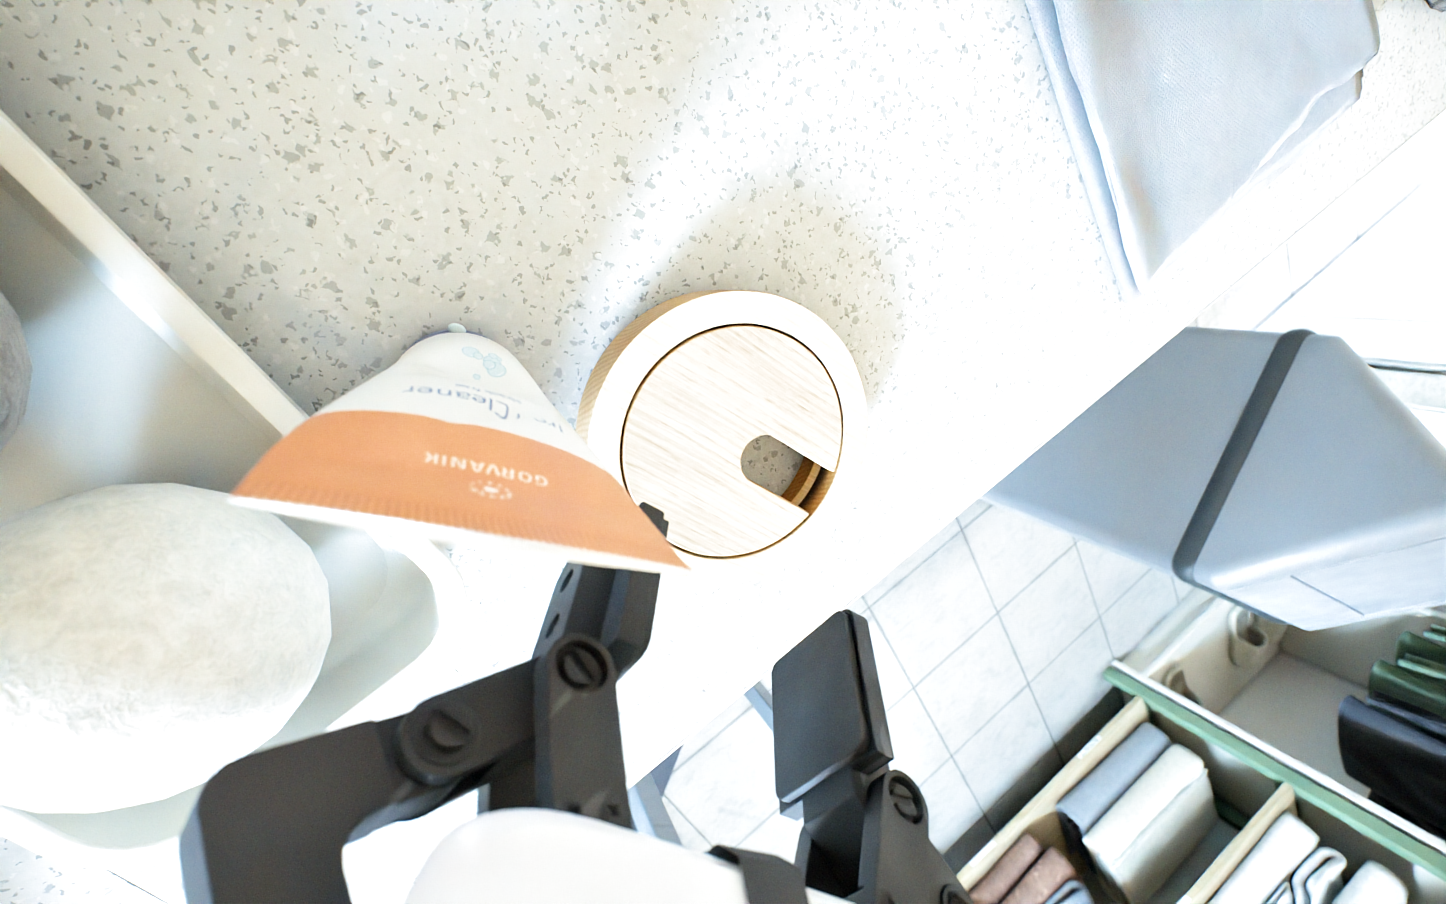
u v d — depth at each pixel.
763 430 0.216
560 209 0.190
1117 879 1.719
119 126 0.147
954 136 0.241
